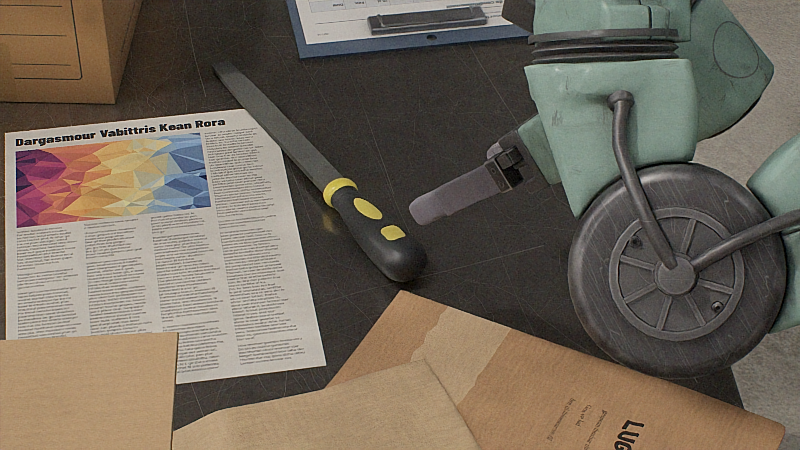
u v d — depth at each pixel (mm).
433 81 1372
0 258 1202
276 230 1227
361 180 1273
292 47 1408
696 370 686
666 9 702
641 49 697
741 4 2934
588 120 700
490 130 1322
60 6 1286
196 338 1140
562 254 1209
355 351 1127
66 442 747
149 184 1267
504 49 1408
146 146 1302
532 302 1170
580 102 699
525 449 1058
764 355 2270
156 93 1356
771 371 2246
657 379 1107
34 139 1308
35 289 1177
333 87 1364
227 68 1376
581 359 1122
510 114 1338
